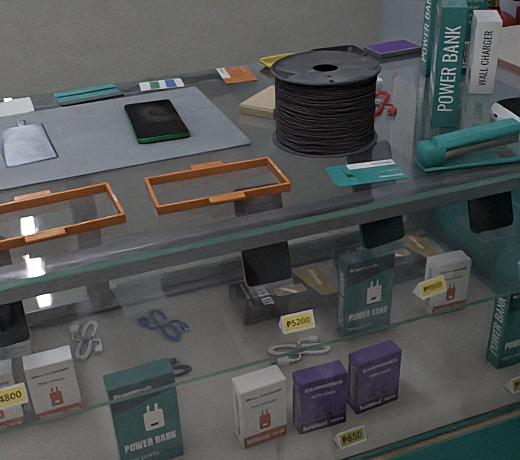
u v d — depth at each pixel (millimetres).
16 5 2022
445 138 812
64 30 2100
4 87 2117
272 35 2338
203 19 2232
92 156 889
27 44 2083
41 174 847
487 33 997
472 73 1029
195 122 980
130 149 904
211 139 923
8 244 697
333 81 828
